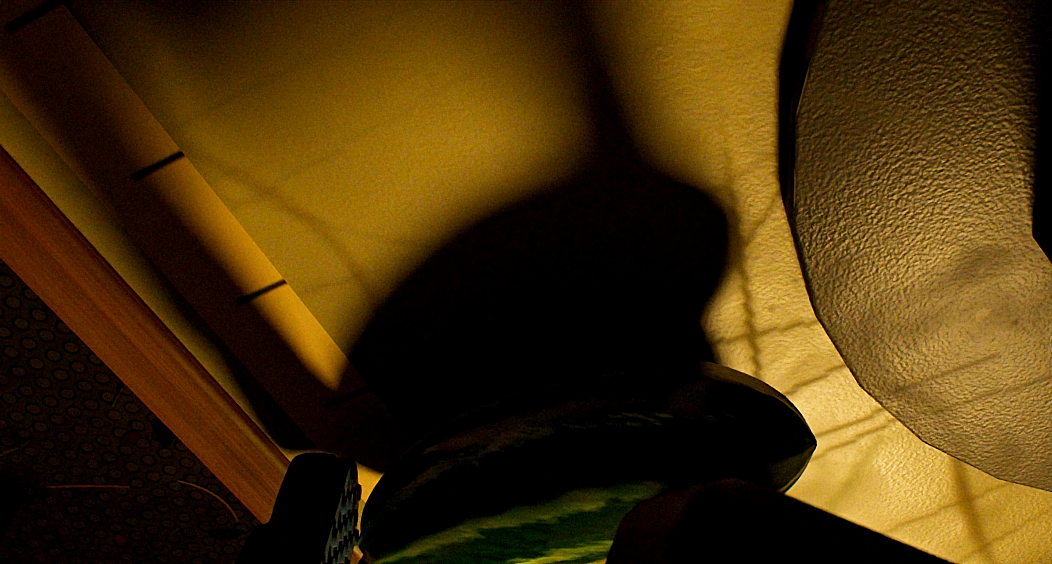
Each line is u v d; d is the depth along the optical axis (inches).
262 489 7.62
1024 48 5.41
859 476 7.62
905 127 5.67
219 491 58.72
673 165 6.06
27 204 6.16
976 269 6.24
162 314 6.67
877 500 7.78
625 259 6.46
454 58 5.66
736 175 6.11
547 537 6.07
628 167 6.07
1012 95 5.56
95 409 54.93
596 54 5.65
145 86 5.73
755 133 5.95
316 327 6.73
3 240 6.31
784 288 6.60
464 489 6.24
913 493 7.73
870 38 5.36
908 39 5.37
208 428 7.25
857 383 7.08
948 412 6.93
